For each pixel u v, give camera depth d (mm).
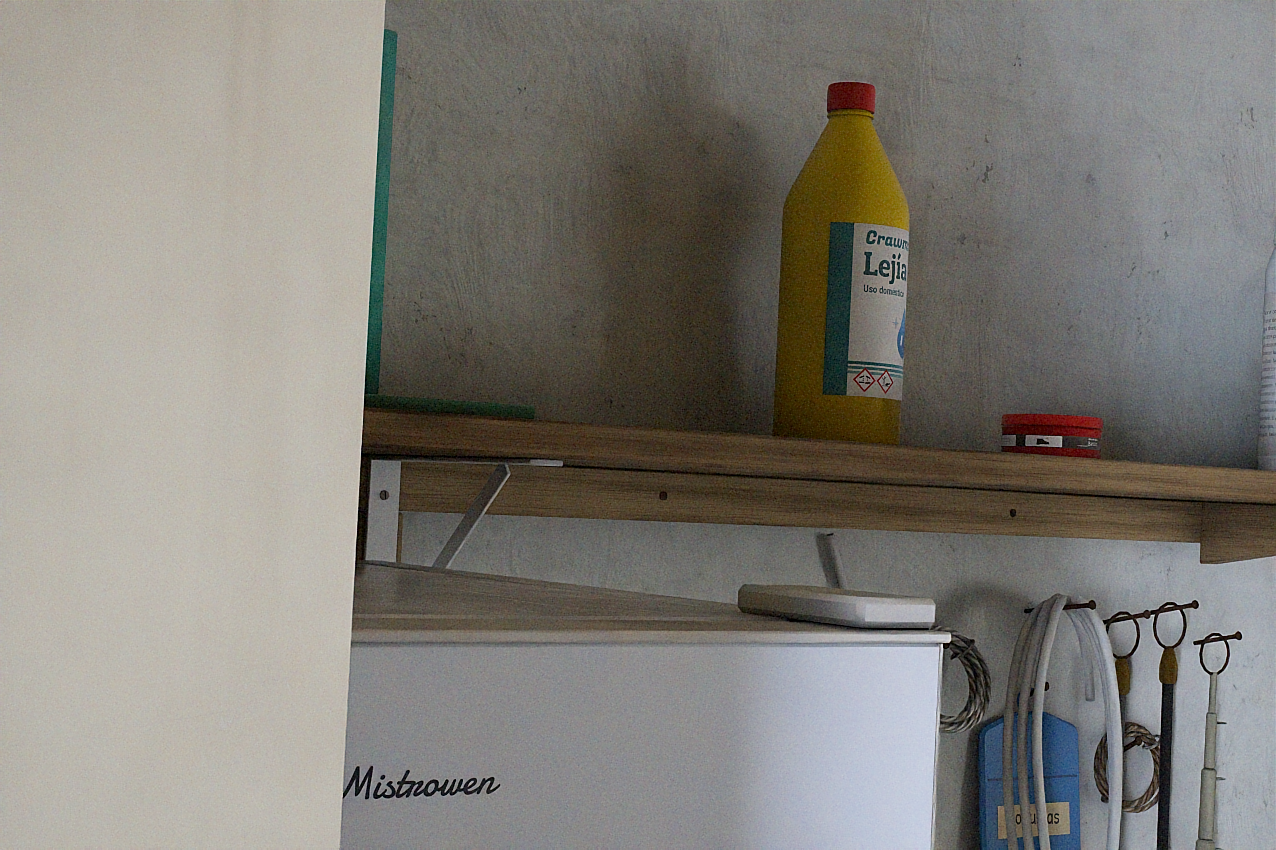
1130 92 2019
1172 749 2048
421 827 804
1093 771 1988
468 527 1424
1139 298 2026
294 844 367
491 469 1595
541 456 1301
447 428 1262
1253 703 2115
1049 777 1932
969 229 1903
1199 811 2029
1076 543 1977
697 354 1734
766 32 1773
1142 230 2028
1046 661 1845
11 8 325
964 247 1900
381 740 794
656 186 1711
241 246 357
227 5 355
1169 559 2048
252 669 360
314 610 370
